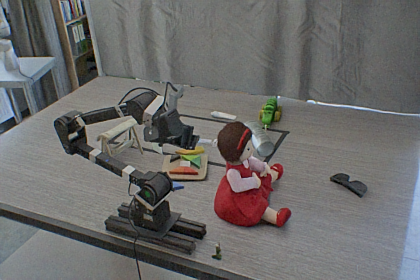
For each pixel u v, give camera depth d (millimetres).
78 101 2598
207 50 2510
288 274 1397
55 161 2057
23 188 1892
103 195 1811
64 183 1902
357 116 2220
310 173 1841
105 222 1610
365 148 1971
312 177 1817
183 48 2579
